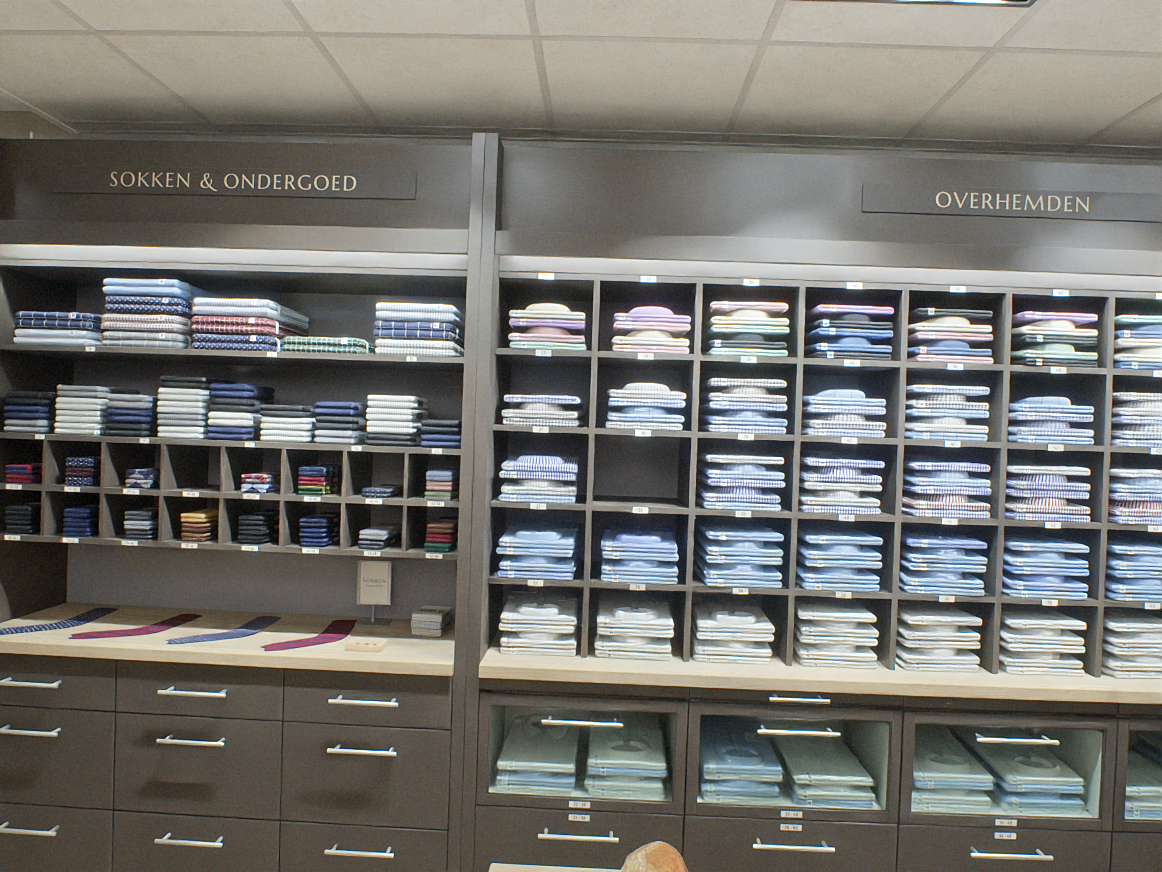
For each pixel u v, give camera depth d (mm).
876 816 2114
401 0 1780
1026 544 2201
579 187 2233
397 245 2156
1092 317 2200
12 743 2186
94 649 2160
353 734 2156
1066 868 2098
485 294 2145
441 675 2132
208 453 2525
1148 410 2190
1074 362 2196
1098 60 1928
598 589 2596
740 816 2125
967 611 2364
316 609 2624
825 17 1788
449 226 2244
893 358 2263
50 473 2301
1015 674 2201
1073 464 2333
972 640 2221
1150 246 2184
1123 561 2210
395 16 1851
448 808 2150
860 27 1825
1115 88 2073
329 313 2623
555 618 2243
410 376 2615
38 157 2280
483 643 2200
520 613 2268
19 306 2389
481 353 2146
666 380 2589
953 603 2461
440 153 2244
